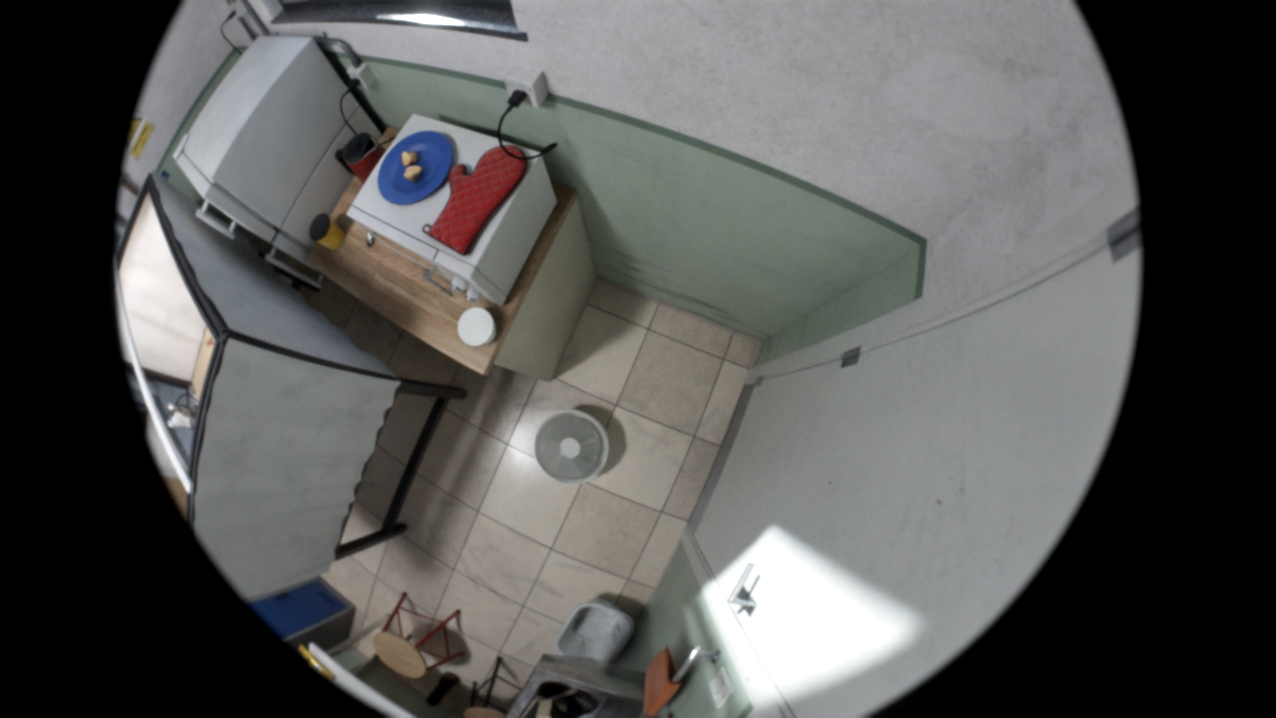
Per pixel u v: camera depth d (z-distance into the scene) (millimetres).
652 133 848
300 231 1123
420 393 1416
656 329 1999
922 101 465
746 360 1937
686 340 1978
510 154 860
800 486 851
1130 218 166
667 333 1991
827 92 552
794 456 977
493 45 761
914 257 759
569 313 1766
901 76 452
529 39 711
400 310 1104
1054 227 323
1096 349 201
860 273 977
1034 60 279
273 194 951
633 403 1871
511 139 1118
